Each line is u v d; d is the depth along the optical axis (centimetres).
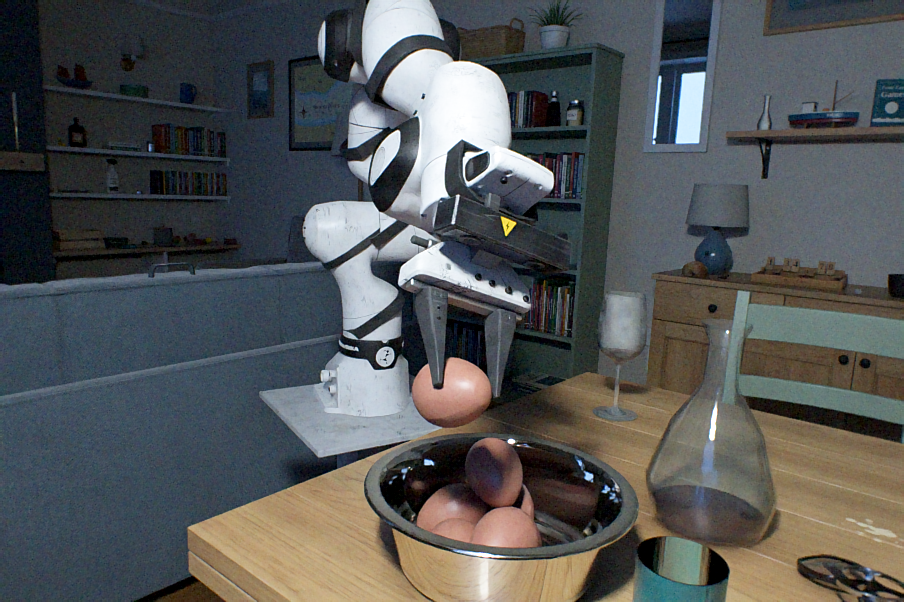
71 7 461.7
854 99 255.2
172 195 512.0
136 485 158.6
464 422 52.3
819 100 263.0
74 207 481.7
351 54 93.9
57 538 146.0
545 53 309.0
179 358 176.3
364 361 117.4
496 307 57.2
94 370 159.6
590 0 322.1
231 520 71.0
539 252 53.6
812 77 263.7
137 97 481.1
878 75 249.3
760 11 273.4
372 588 59.9
